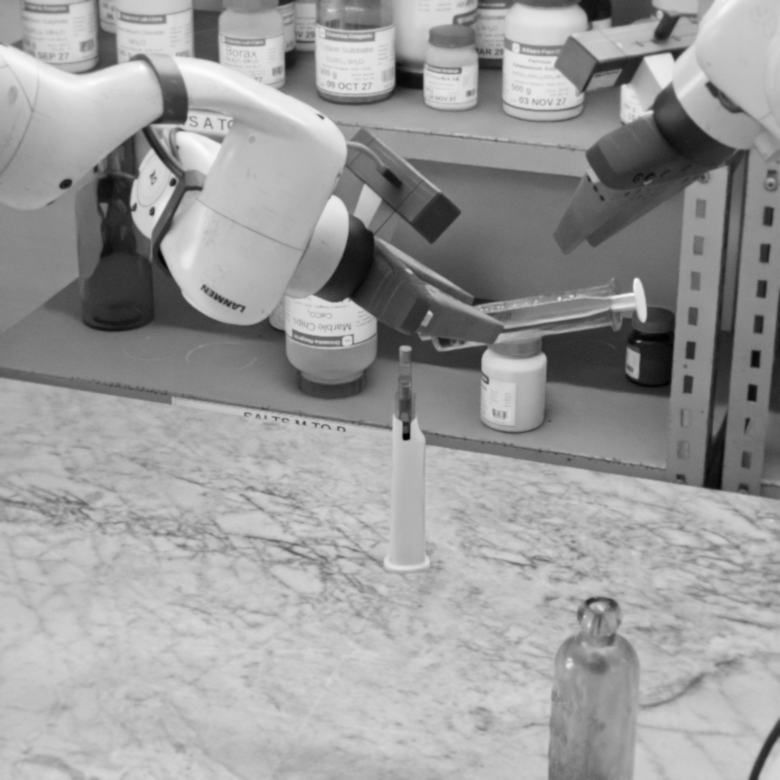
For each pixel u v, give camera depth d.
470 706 1.567
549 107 2.002
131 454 1.975
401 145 2.001
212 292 1.187
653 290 2.403
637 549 1.801
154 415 2.059
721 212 1.913
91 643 1.652
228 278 1.185
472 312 1.368
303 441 2.003
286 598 1.720
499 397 2.105
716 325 1.971
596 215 1.281
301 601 1.715
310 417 2.169
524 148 1.958
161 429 2.028
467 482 1.921
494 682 1.599
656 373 2.223
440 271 2.488
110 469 1.945
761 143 1.214
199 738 1.526
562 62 1.245
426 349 2.328
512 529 1.835
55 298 2.472
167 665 1.621
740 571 1.764
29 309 2.722
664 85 1.260
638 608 1.705
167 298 2.473
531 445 2.095
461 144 1.979
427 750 1.513
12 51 1.103
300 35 2.248
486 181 2.418
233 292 1.188
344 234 1.306
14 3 2.536
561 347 2.334
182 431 2.024
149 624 1.680
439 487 1.912
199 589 1.733
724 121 1.205
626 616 1.693
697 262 1.942
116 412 2.065
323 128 1.184
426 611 1.700
